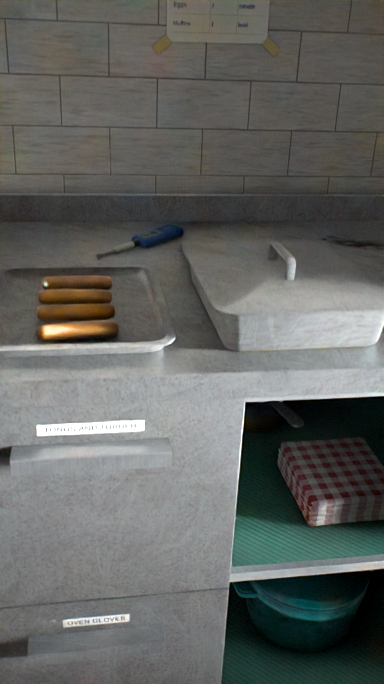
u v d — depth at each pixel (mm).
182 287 1135
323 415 1544
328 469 1265
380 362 907
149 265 1231
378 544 1162
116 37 1347
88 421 884
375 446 1437
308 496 1193
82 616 1031
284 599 1290
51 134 1407
